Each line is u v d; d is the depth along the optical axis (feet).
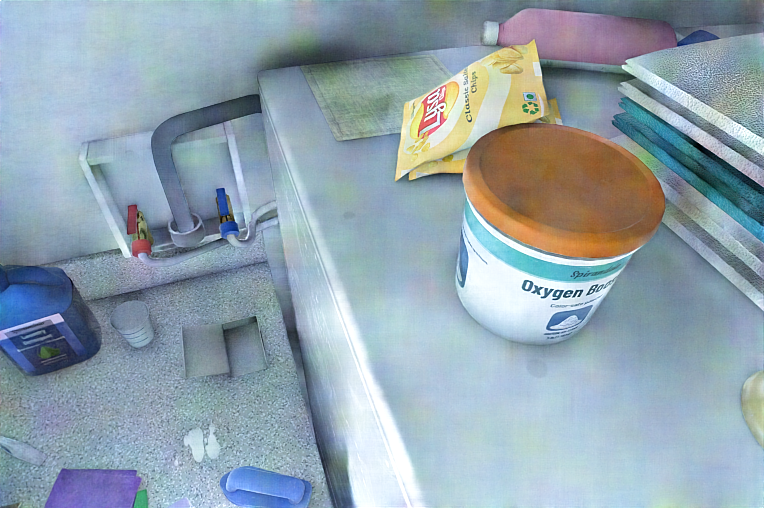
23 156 2.190
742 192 1.176
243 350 2.653
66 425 2.301
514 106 1.302
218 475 2.178
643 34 1.960
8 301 2.106
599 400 1.003
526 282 0.941
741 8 3.092
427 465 0.897
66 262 2.628
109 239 2.677
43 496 2.060
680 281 1.252
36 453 2.189
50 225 2.486
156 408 2.393
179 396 2.446
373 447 1.161
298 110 1.794
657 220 0.868
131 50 2.052
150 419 2.350
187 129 2.152
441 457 0.909
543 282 0.924
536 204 0.895
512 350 1.085
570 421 0.968
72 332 2.366
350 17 2.290
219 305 2.869
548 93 1.971
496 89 1.350
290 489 1.937
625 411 0.986
